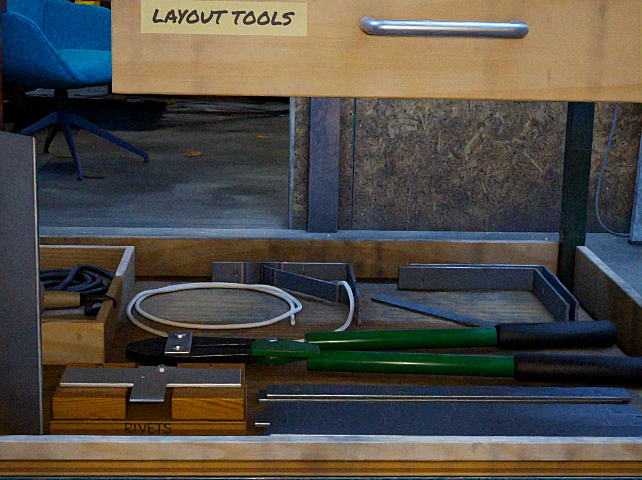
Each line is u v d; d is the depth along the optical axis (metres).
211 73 0.864
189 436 0.941
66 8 5.102
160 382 0.999
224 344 1.163
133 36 0.855
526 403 1.075
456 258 1.471
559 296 1.316
